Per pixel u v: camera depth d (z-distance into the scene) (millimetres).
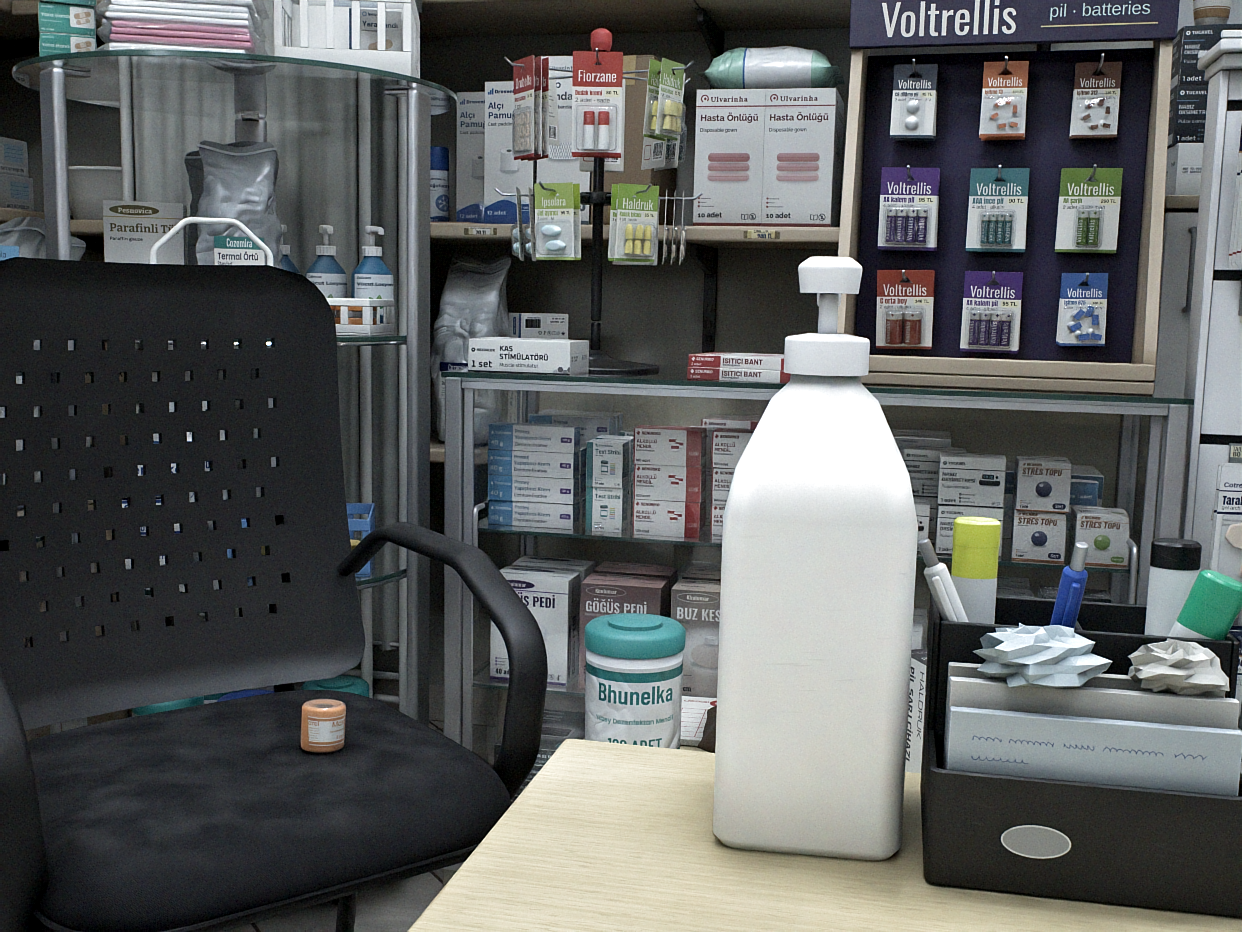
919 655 1319
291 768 1369
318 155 2439
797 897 526
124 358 1583
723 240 2408
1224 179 1784
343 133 2425
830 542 543
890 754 552
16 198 2869
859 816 557
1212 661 531
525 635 1464
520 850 564
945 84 1965
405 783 1357
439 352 2638
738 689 558
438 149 2682
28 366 1503
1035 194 1949
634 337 2815
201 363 1639
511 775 1472
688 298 2778
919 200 1936
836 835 559
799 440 559
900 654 547
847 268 573
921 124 1930
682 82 2031
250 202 2036
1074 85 1904
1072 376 1798
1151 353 1779
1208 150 1816
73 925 1150
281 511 1707
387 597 2547
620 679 1374
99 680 1569
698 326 2781
